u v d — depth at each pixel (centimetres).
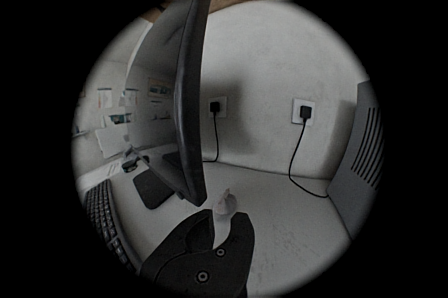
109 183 13.9
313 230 8.8
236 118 31.7
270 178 28.6
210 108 30.7
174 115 5.4
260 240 10.5
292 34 11.3
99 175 15.5
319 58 11.4
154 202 15.4
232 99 29.7
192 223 6.6
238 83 26.7
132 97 11.3
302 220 12.0
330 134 18.6
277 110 25.0
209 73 28.9
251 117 29.4
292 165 28.4
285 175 29.3
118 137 36.1
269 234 11.3
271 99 24.6
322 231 7.6
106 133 26.7
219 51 23.7
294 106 21.4
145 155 12.9
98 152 60.1
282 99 23.1
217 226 13.8
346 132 14.8
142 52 6.2
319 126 20.1
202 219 7.7
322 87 15.3
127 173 24.1
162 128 6.6
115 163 28.2
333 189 13.4
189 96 5.3
